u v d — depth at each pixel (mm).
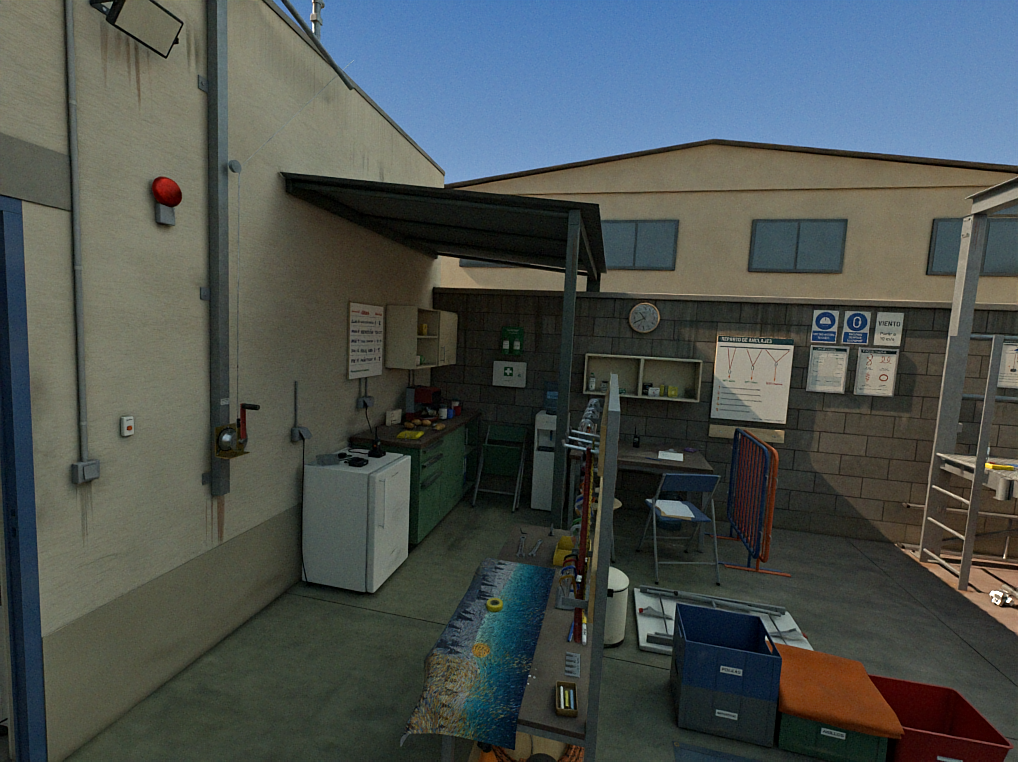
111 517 1871
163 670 2140
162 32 1817
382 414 4045
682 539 4019
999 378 3884
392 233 3919
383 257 3874
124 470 1908
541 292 4685
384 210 3191
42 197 1572
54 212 1613
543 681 1330
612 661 2450
